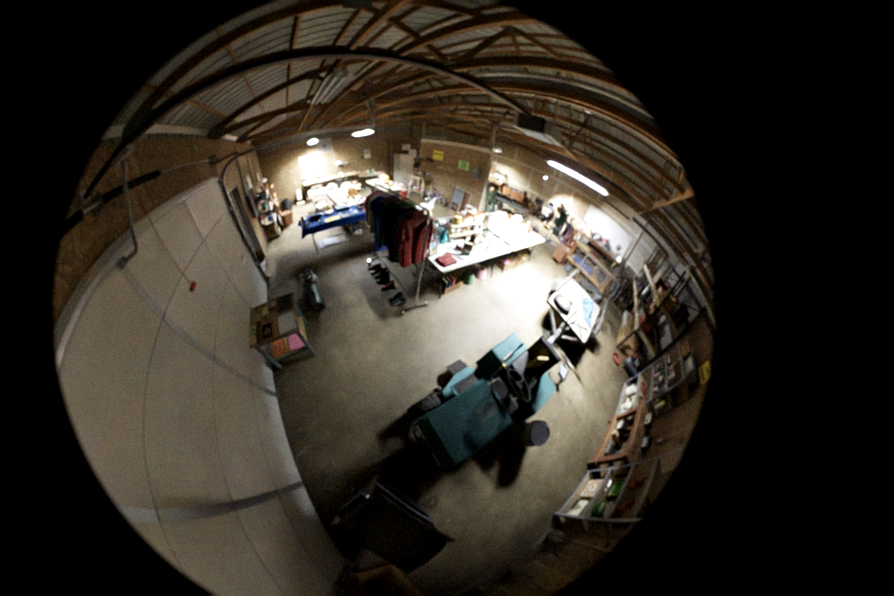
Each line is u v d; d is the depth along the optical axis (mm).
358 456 1686
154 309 577
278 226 5041
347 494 1379
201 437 620
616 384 1608
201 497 307
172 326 735
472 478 1419
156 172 394
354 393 2175
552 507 793
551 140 716
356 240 4377
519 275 3555
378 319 2880
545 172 4926
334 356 2498
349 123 5060
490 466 1476
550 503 854
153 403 376
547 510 795
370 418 1978
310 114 4123
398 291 3244
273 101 1840
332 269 3682
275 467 1190
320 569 429
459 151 4247
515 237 3224
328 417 1974
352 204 4151
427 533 568
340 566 595
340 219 3637
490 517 1016
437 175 5712
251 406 1418
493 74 532
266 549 332
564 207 4991
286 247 4401
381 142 6194
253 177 3922
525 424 1575
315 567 425
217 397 990
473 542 812
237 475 703
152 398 383
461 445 1111
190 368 813
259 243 3835
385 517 698
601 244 3658
